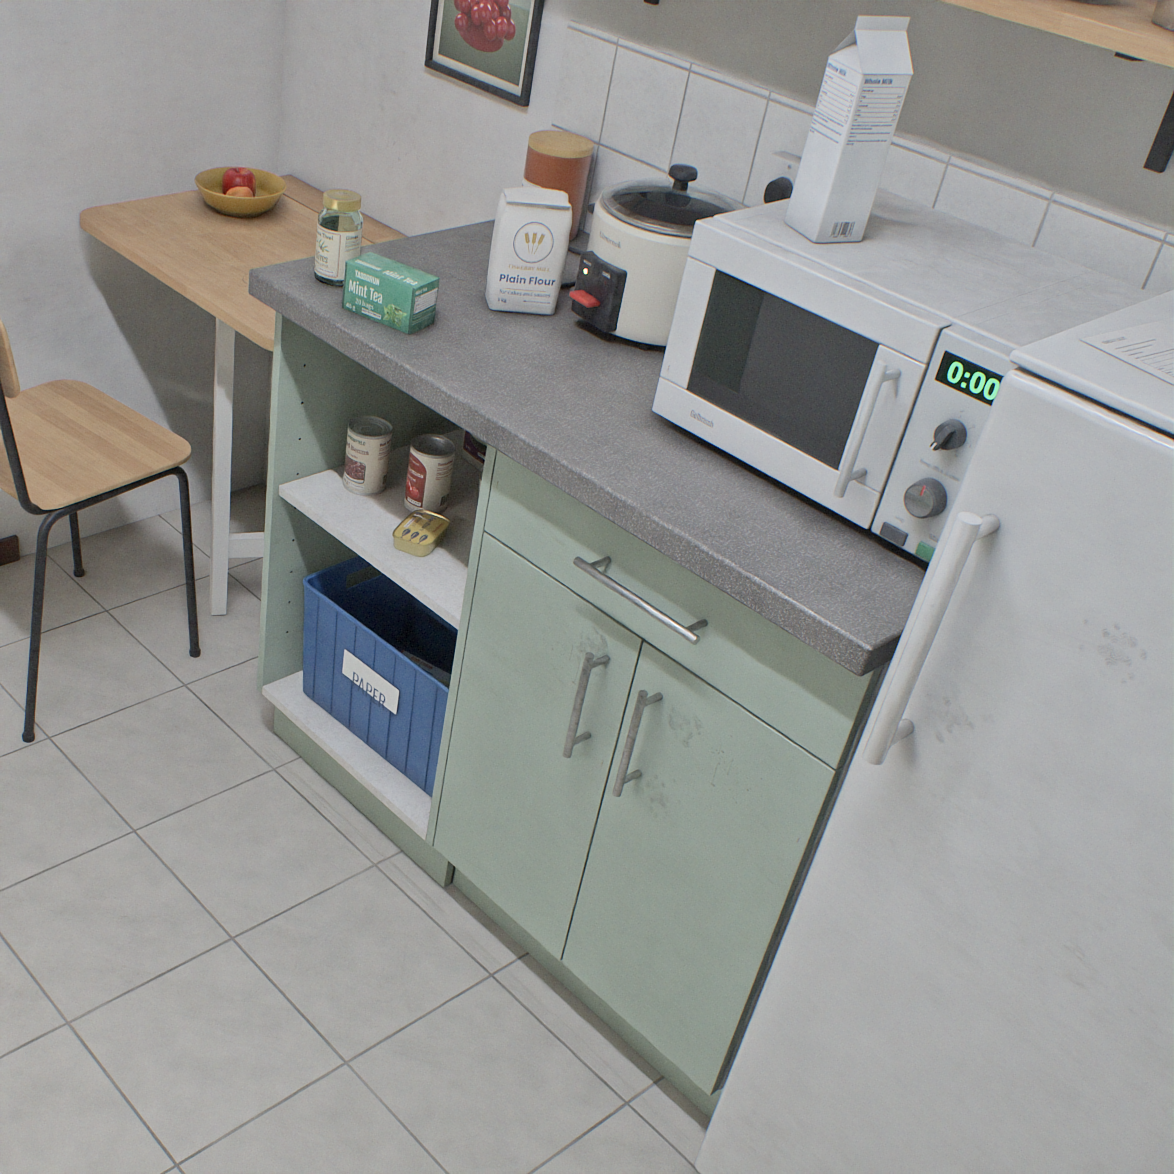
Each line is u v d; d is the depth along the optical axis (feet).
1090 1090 4.662
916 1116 5.303
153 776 8.423
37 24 8.150
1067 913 4.506
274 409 7.364
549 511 5.996
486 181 8.262
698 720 5.725
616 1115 6.832
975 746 4.563
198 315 9.994
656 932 6.379
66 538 10.302
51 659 9.217
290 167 9.648
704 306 5.572
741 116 6.766
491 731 6.837
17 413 8.620
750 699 5.468
